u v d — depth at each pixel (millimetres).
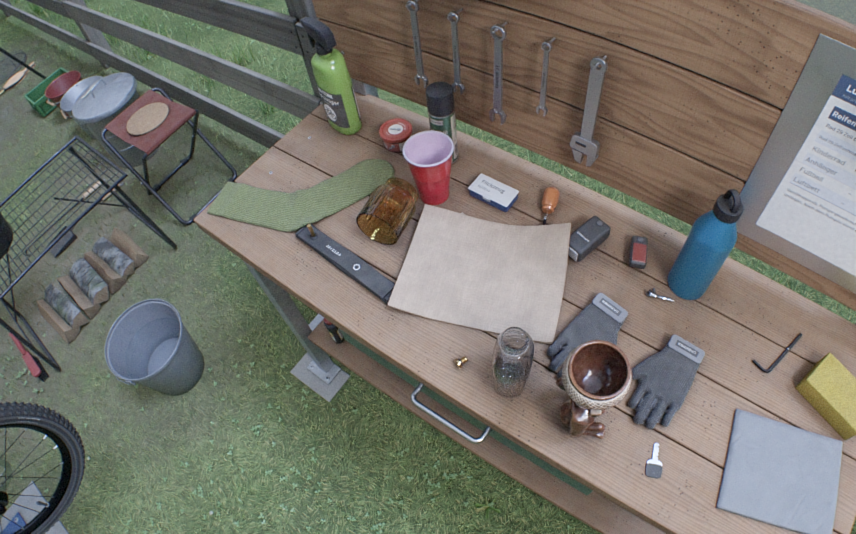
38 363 1745
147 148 1747
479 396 795
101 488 1499
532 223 964
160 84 2401
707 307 846
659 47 656
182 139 2392
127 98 2051
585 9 681
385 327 869
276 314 1823
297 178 1069
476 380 809
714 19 577
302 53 1473
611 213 965
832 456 681
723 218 693
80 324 1815
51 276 1998
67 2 2398
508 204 965
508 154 1062
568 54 760
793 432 711
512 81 872
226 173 2229
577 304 868
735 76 616
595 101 763
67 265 2023
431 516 1428
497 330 847
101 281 1871
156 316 1645
